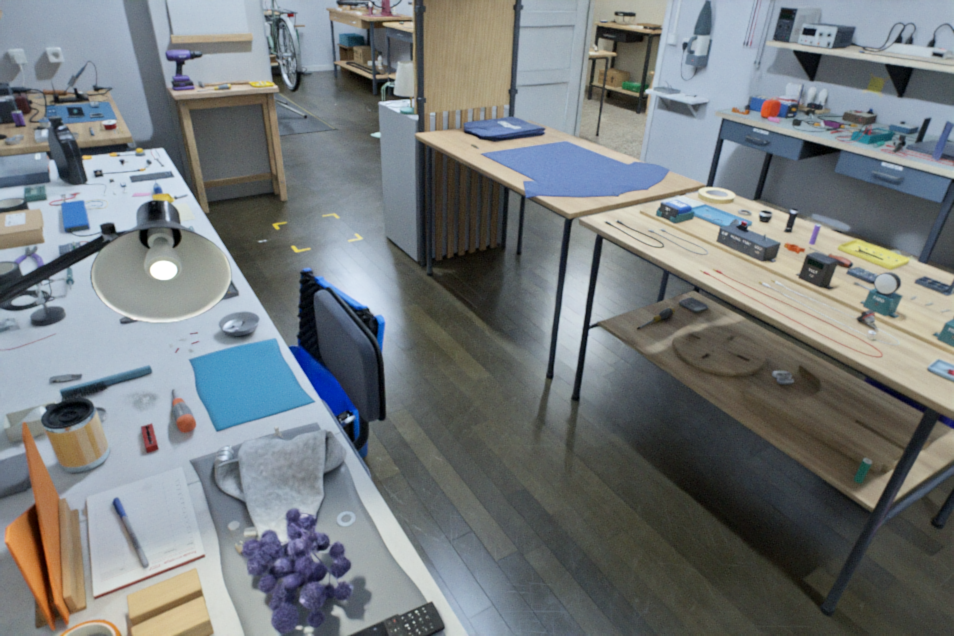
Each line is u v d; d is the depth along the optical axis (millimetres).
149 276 726
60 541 902
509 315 3039
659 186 2427
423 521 1930
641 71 7247
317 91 7591
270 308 3034
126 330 1464
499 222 3691
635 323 2301
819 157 3639
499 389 2523
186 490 1034
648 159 4765
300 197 4382
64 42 3537
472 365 2664
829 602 1671
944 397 1291
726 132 3466
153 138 3996
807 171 3721
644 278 3429
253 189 4380
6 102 2923
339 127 6109
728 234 1889
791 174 3811
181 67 3695
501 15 3062
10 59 3449
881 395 1959
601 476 2118
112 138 2809
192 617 811
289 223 3968
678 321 2322
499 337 2863
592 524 1938
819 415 1816
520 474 2116
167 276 694
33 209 1973
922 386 1323
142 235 738
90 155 2812
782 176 3865
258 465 1067
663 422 2373
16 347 1388
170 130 4025
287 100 7087
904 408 1904
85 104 3348
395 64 8036
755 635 1635
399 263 3508
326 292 1508
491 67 3165
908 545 1902
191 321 1507
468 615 1662
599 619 1662
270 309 3026
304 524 881
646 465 2170
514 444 2244
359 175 4841
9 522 975
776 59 3713
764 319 1584
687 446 2260
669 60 4373
